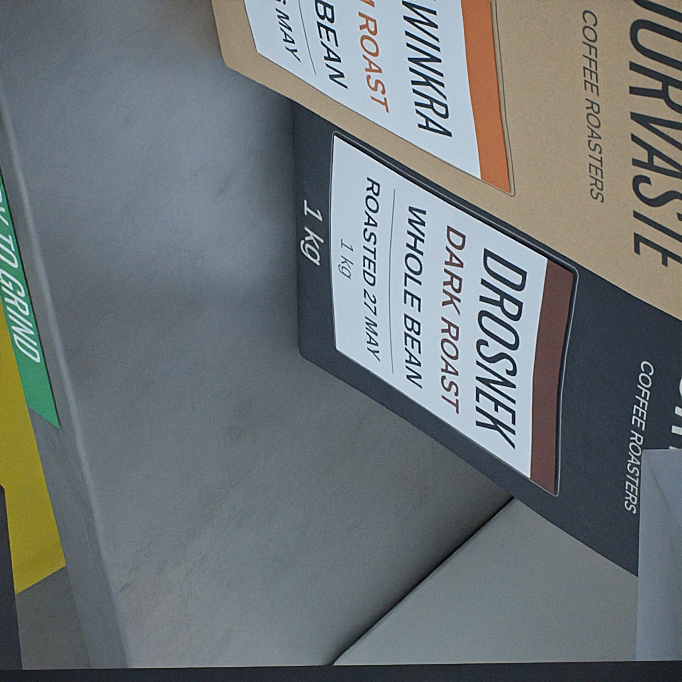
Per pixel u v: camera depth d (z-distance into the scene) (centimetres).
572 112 54.5
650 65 50.9
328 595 90.5
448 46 56.6
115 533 76.4
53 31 61.8
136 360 72.4
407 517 92.4
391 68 59.4
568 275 64.6
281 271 76.3
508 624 93.2
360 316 74.4
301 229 75.0
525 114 56.1
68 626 142.9
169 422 75.6
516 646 92.2
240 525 82.5
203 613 83.6
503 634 92.8
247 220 73.3
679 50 49.9
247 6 63.9
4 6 59.9
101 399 72.0
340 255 73.3
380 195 70.0
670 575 13.0
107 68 64.3
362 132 63.9
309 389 81.5
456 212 67.2
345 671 8.0
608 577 94.2
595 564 94.9
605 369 65.0
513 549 96.3
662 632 13.4
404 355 73.4
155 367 73.4
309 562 87.9
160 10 64.8
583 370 65.9
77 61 63.2
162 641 82.3
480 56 55.8
